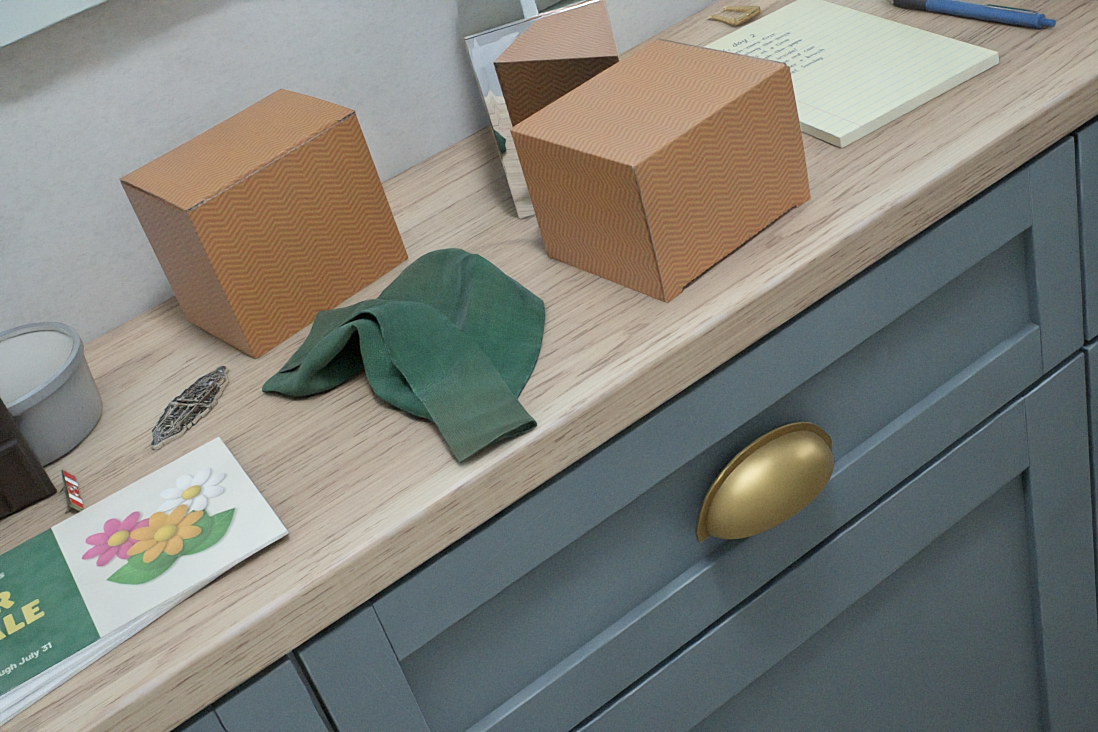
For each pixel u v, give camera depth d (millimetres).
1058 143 837
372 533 651
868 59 900
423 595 678
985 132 803
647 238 724
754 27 988
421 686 710
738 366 746
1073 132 844
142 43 839
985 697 1034
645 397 712
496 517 691
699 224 740
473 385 706
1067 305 898
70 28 813
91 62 826
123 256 880
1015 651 1034
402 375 741
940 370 860
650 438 728
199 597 646
